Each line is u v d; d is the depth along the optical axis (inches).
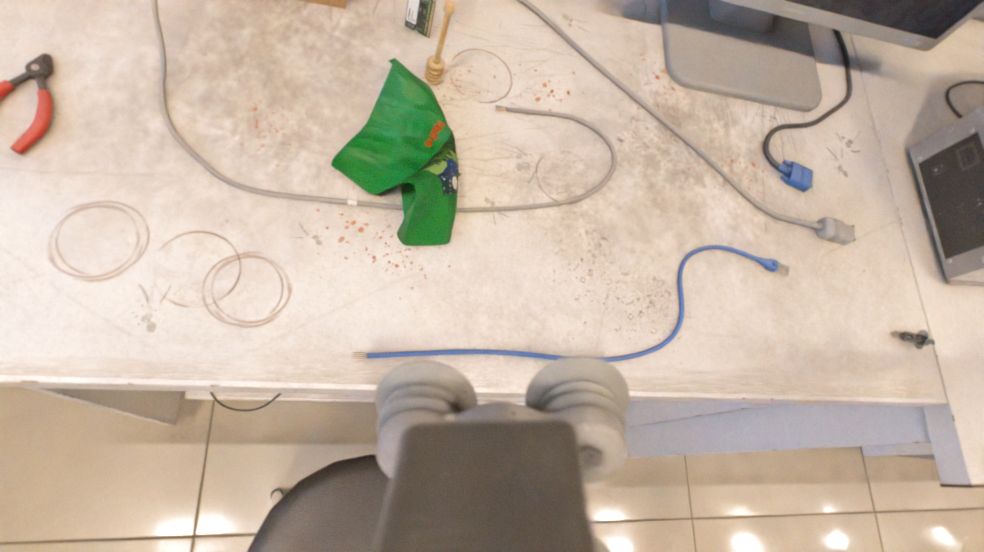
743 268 26.07
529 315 22.61
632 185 25.97
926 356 27.19
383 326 20.97
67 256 19.01
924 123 32.74
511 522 3.16
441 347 21.28
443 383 6.69
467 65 25.75
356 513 28.02
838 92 31.68
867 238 28.68
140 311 19.04
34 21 21.28
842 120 31.03
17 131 19.87
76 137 20.32
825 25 27.53
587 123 26.19
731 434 42.14
